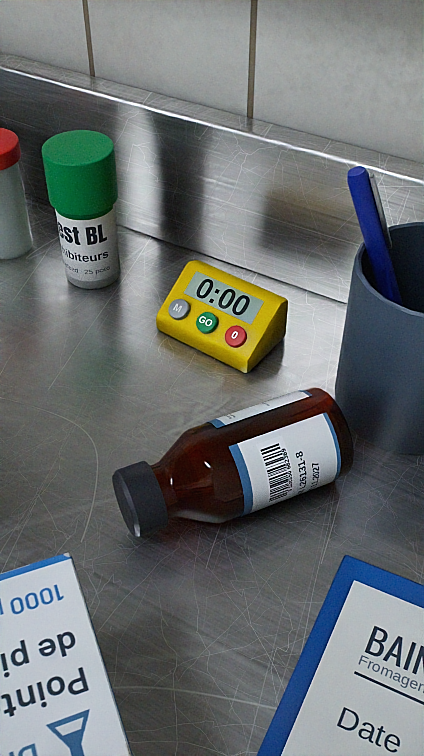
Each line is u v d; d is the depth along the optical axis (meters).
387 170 0.443
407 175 0.439
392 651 0.341
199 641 0.350
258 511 0.399
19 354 0.483
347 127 0.462
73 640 0.270
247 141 0.477
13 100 0.558
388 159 0.451
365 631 0.347
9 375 0.470
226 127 0.480
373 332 0.383
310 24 0.436
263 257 0.527
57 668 0.263
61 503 0.403
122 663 0.343
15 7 0.534
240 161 0.489
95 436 0.436
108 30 0.507
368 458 0.424
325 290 0.517
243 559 0.380
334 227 0.483
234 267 0.545
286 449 0.372
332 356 0.481
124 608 0.361
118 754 0.243
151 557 0.381
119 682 0.337
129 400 0.455
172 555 0.381
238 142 0.481
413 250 0.423
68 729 0.249
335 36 0.433
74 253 0.508
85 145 0.476
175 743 0.319
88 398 0.456
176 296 0.489
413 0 0.400
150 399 0.456
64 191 0.474
